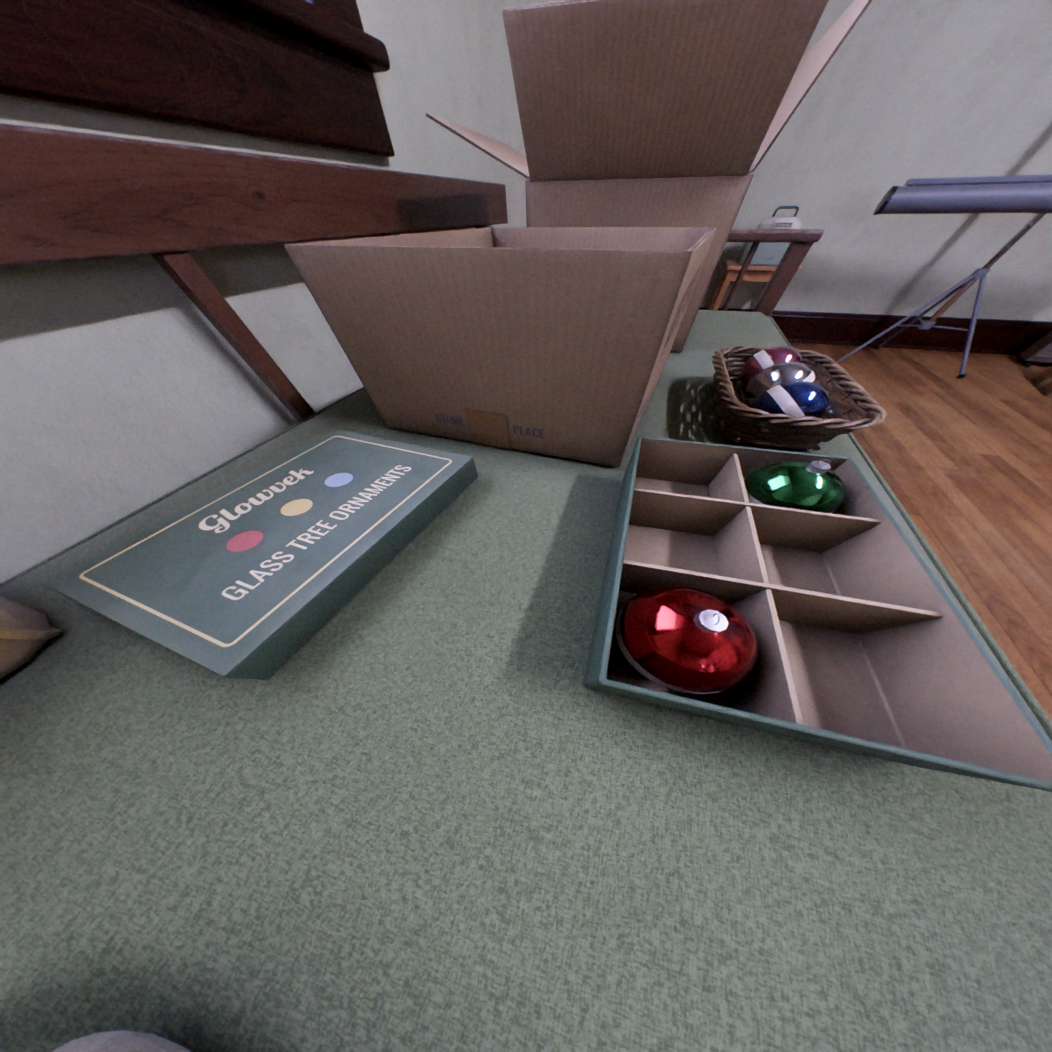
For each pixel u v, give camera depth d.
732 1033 0.105
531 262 0.197
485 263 0.205
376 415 0.427
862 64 1.175
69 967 0.118
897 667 0.169
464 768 0.157
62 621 0.217
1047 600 0.677
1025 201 1.114
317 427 0.409
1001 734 0.125
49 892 0.131
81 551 0.262
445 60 0.574
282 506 0.249
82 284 0.289
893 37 1.119
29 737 0.169
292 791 0.152
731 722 0.162
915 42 1.117
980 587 0.702
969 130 1.235
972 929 0.120
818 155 1.371
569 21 0.290
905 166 1.341
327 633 0.208
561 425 0.303
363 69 0.438
